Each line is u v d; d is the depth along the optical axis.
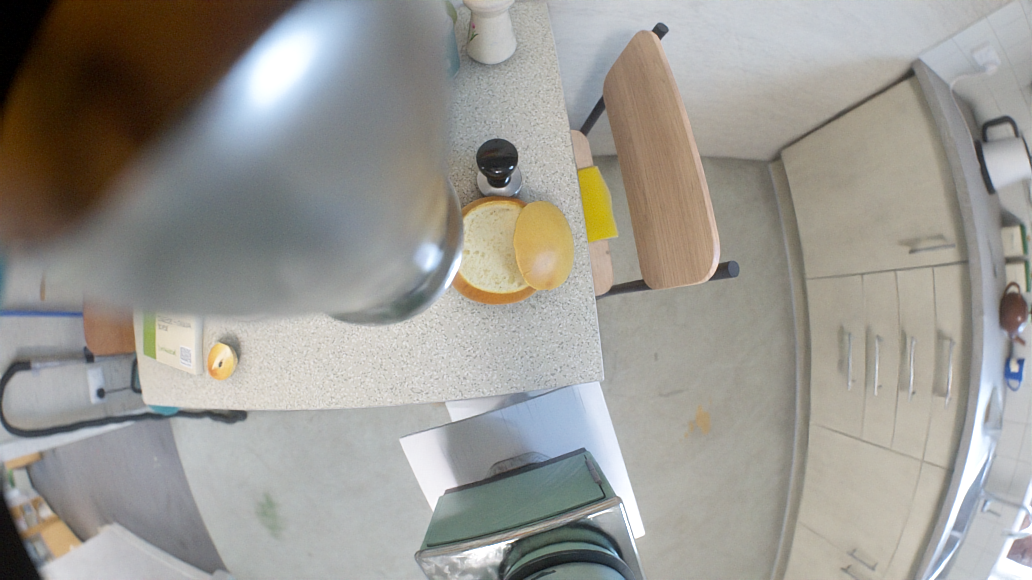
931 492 0.473
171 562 0.815
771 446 1.253
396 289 0.126
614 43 0.592
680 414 1.211
